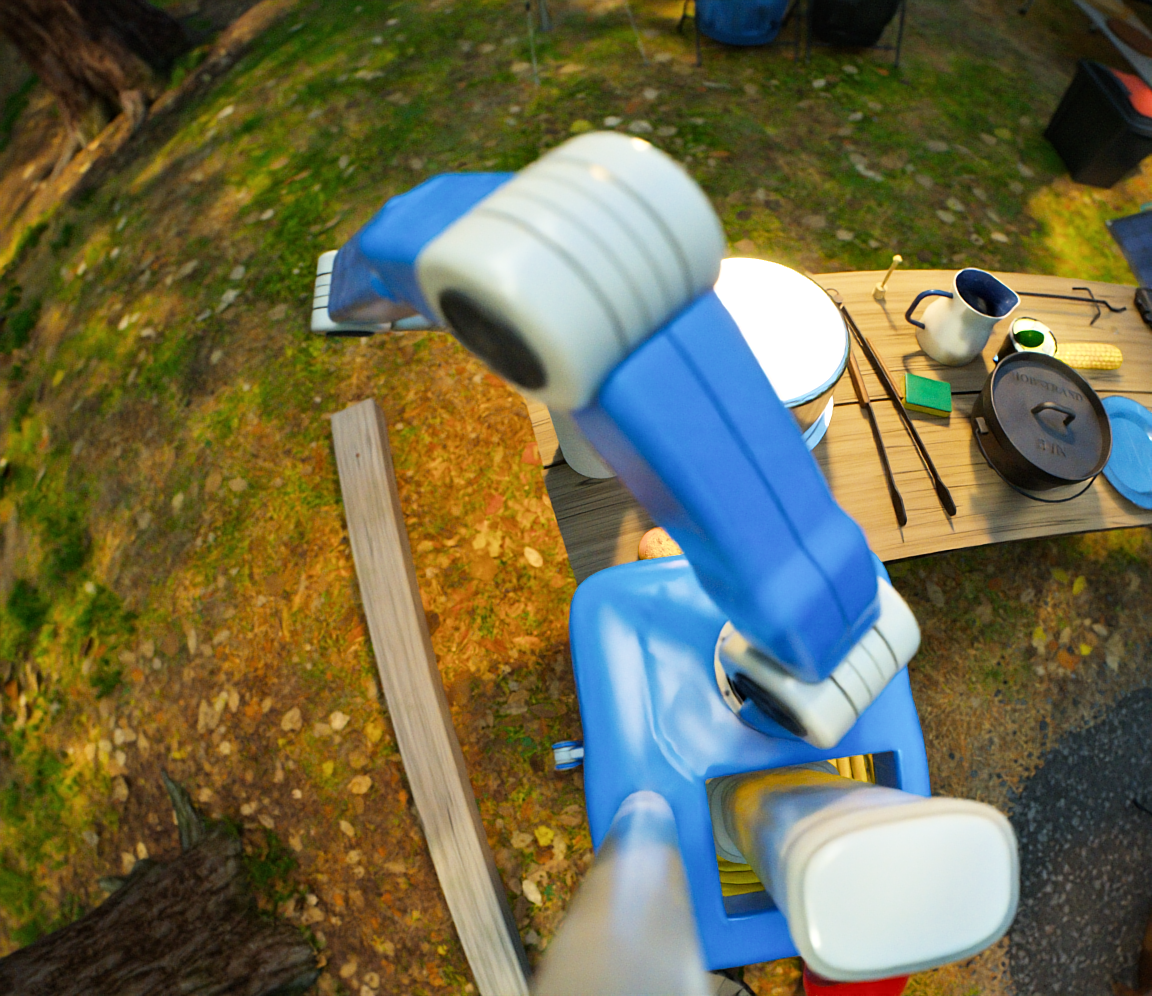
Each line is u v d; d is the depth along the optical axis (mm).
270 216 1278
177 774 1604
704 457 247
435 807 1584
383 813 1666
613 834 345
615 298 174
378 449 1418
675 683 558
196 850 1511
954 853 341
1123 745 1743
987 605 1655
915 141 1351
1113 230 1409
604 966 140
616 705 558
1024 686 1700
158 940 1251
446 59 1170
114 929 1127
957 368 829
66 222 1077
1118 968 1871
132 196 1143
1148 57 929
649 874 238
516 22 1141
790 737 510
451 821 1592
